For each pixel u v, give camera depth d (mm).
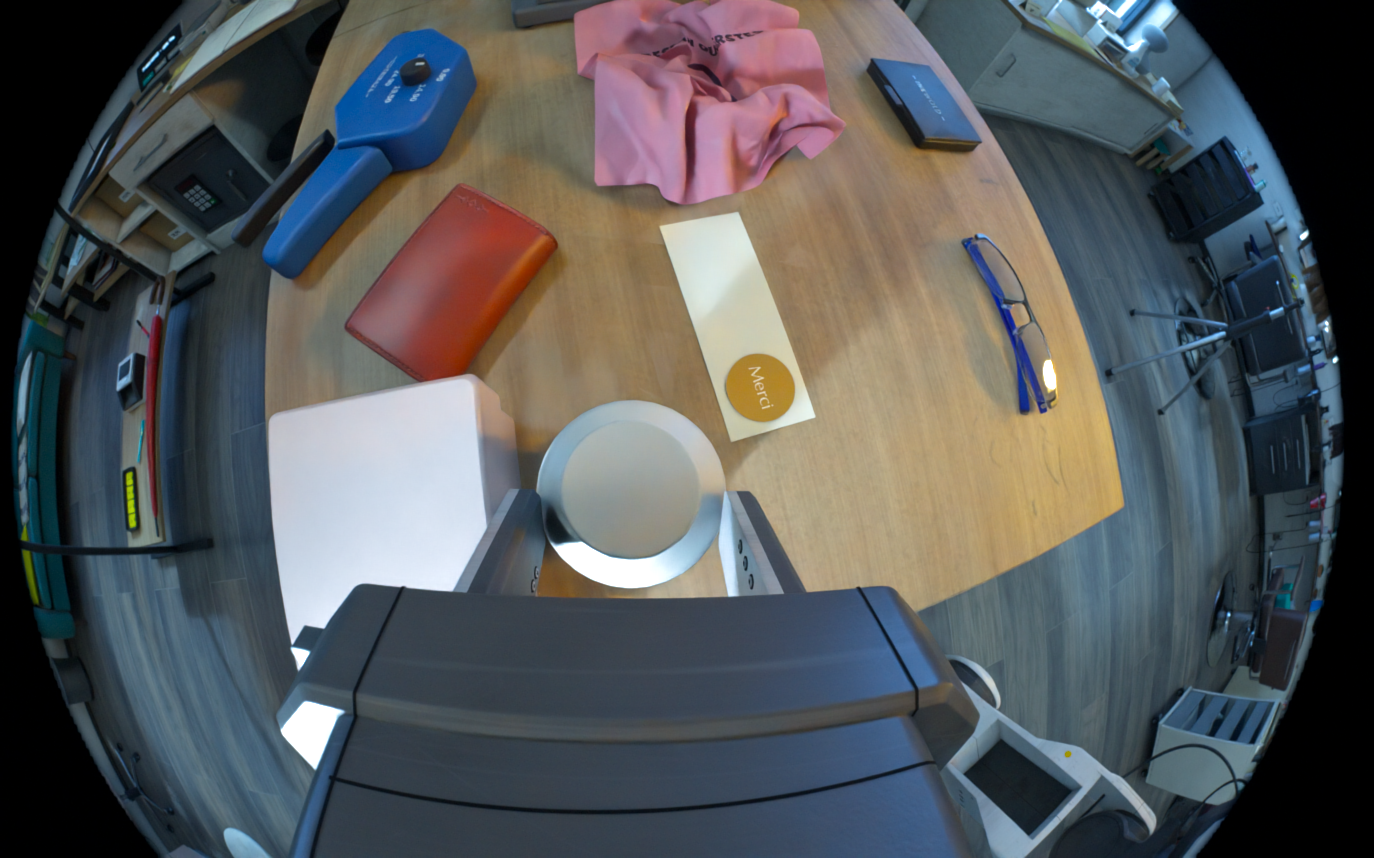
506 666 56
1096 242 1461
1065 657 1191
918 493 266
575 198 272
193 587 961
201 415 1039
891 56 325
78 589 812
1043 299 299
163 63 390
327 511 163
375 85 229
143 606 906
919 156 305
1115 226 1507
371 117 225
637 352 262
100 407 962
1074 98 1249
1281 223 713
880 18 337
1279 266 630
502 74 283
